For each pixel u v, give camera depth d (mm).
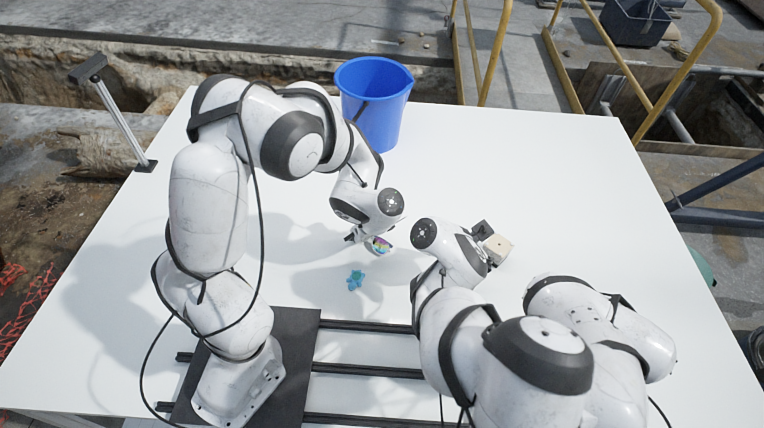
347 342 1019
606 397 437
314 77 3719
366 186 903
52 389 913
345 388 947
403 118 1640
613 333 558
